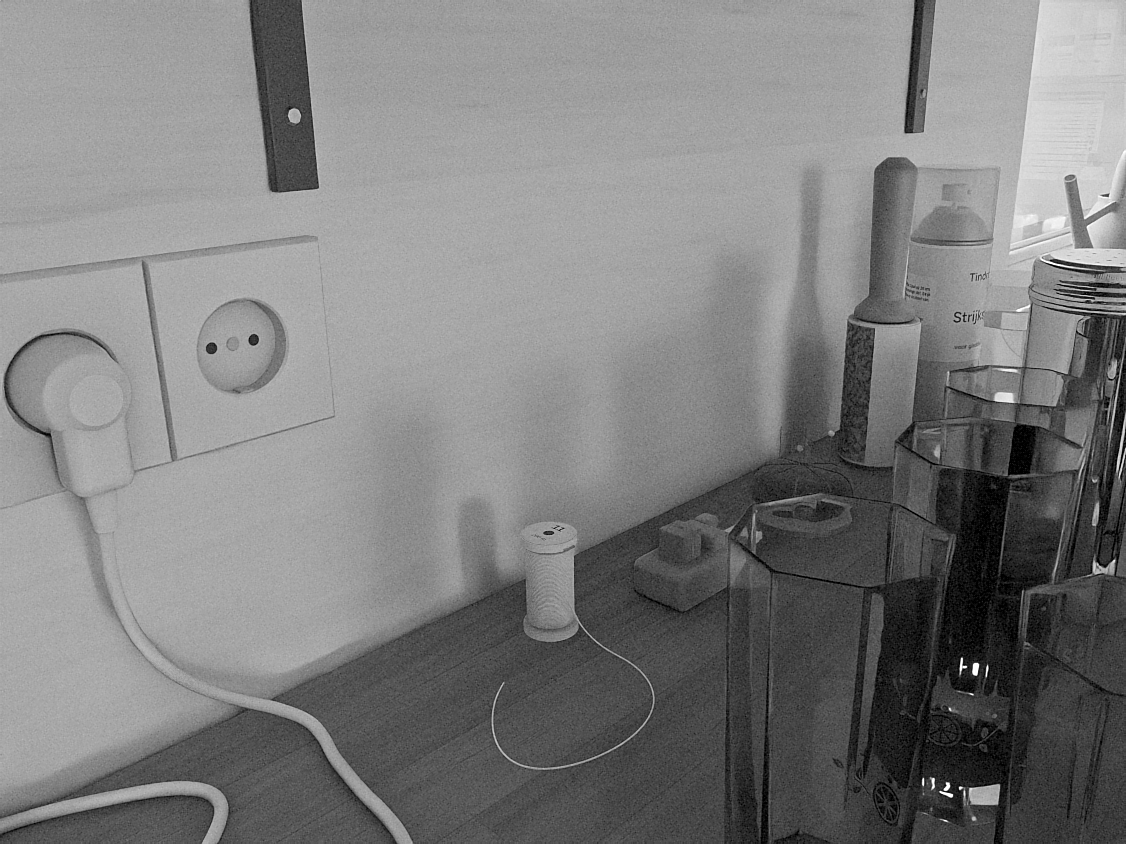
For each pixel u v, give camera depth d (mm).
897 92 767
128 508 397
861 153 747
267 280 407
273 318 420
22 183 345
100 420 341
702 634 491
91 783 410
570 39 514
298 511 455
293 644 468
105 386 340
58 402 333
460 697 444
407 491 499
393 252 462
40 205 351
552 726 422
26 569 373
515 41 488
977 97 869
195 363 393
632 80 553
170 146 379
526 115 503
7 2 331
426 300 482
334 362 452
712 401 674
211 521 424
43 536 375
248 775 396
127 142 367
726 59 609
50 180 351
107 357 346
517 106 498
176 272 380
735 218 650
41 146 347
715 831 361
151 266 372
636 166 570
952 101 836
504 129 495
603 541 621
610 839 358
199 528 421
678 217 607
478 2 467
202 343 403
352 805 378
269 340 425
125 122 365
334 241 439
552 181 526
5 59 334
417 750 409
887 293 663
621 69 545
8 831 368
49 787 397
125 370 373
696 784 385
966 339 725
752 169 652
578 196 542
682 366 642
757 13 621
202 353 404
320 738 411
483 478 535
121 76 361
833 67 696
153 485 402
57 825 371
